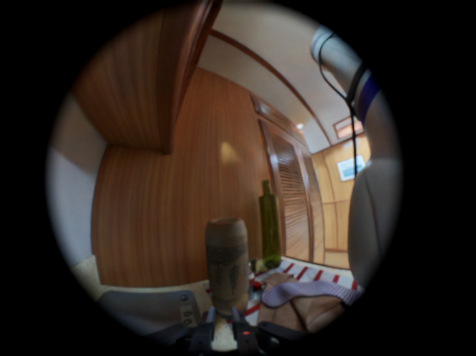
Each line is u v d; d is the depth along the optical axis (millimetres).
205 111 398
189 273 215
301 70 453
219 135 395
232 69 532
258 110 612
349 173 1098
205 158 339
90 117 100
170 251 215
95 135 140
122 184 201
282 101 773
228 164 376
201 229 271
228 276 111
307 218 585
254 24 233
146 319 61
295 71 475
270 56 413
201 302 140
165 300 118
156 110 145
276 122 700
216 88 492
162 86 97
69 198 79
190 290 177
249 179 406
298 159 711
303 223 544
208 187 317
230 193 348
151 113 148
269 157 502
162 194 248
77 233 84
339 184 1256
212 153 357
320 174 1607
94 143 142
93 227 132
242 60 464
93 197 150
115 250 147
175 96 119
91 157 140
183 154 306
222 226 136
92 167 147
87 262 80
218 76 556
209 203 304
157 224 221
